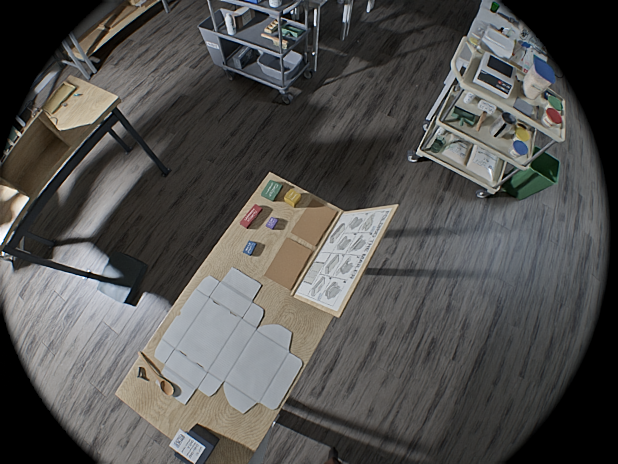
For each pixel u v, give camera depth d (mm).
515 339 1845
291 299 1108
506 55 1577
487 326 1881
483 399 1714
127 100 2566
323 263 1076
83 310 1896
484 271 2016
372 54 2780
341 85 2615
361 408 1713
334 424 1680
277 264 1151
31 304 1893
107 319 1879
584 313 1889
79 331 1843
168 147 2366
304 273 1123
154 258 2035
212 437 913
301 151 2354
